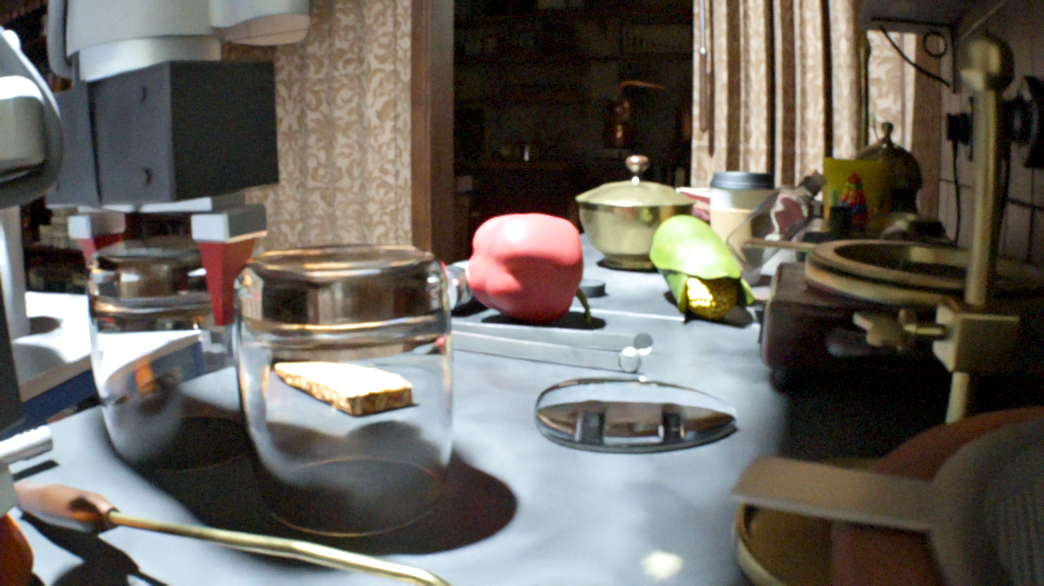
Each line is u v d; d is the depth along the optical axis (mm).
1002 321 149
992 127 149
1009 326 148
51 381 580
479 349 483
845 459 280
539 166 4846
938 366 317
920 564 62
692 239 595
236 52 2537
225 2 276
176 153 251
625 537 254
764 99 1772
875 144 785
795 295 404
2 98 139
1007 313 149
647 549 245
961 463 79
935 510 69
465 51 5402
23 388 539
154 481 285
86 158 273
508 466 315
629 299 645
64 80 2811
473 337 483
